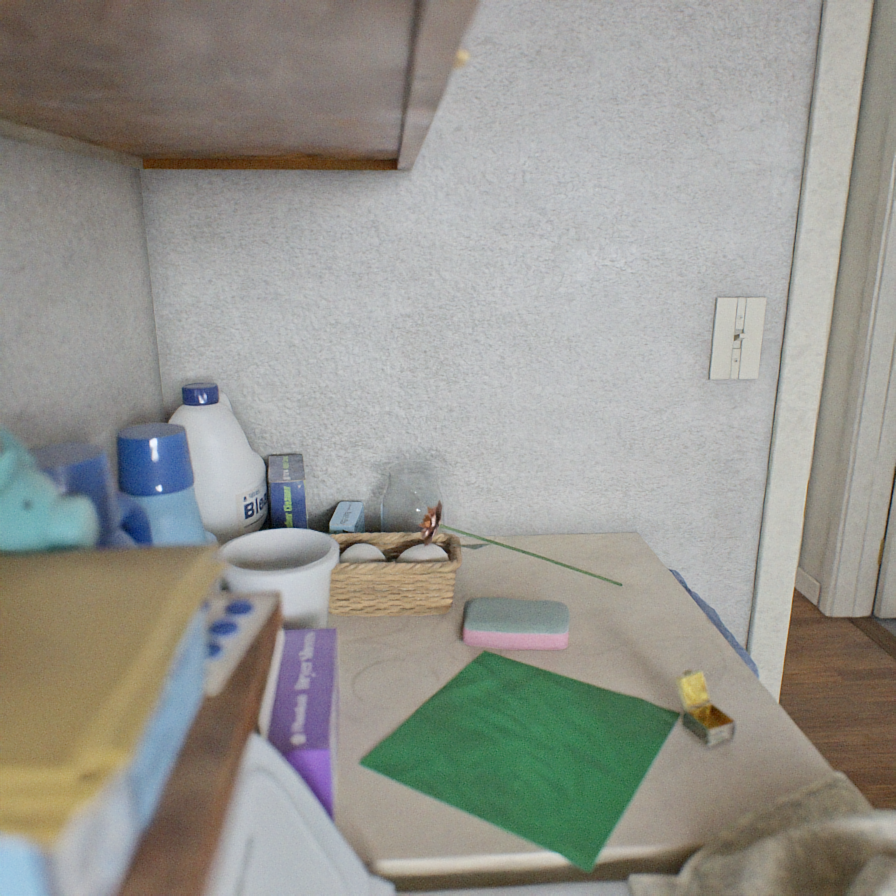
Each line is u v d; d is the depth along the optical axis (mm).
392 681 773
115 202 882
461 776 637
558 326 1062
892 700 2300
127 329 913
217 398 936
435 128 982
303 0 291
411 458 1098
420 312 1043
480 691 754
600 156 1005
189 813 289
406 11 306
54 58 391
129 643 271
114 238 876
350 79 447
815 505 2880
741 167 1022
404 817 595
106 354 844
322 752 557
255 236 1002
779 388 1100
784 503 1143
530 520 1136
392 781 633
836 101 994
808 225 1035
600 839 571
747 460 1135
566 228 1027
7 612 297
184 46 365
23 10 305
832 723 2193
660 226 1035
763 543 1160
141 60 396
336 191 994
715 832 580
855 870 529
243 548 833
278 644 669
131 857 269
